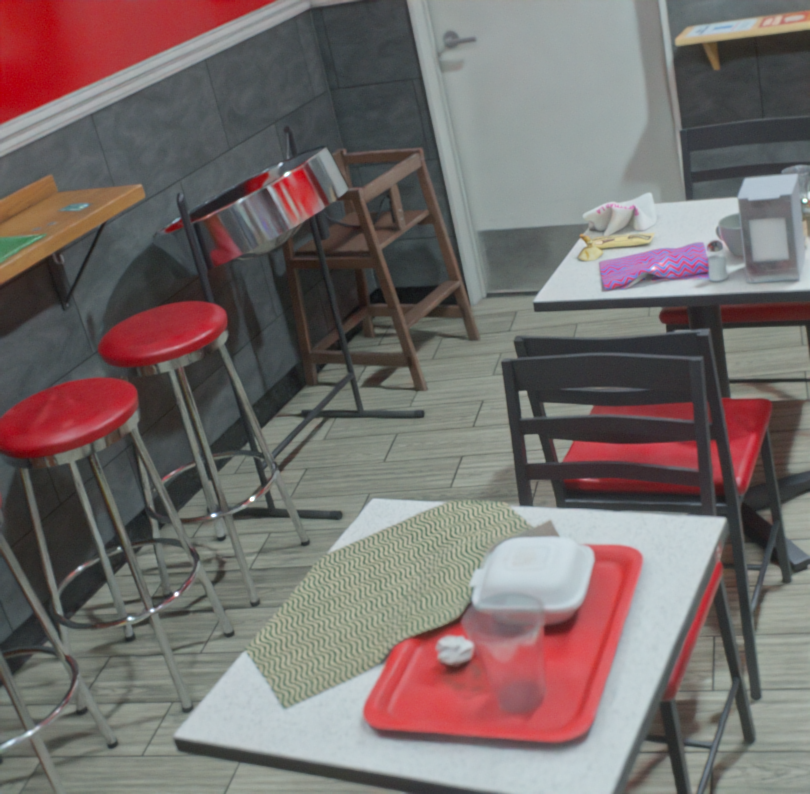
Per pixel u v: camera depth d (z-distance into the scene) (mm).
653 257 2839
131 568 2845
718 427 2367
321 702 1672
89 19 3573
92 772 2843
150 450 3800
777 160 4203
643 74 4338
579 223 4688
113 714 3022
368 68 4653
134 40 3748
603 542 1872
